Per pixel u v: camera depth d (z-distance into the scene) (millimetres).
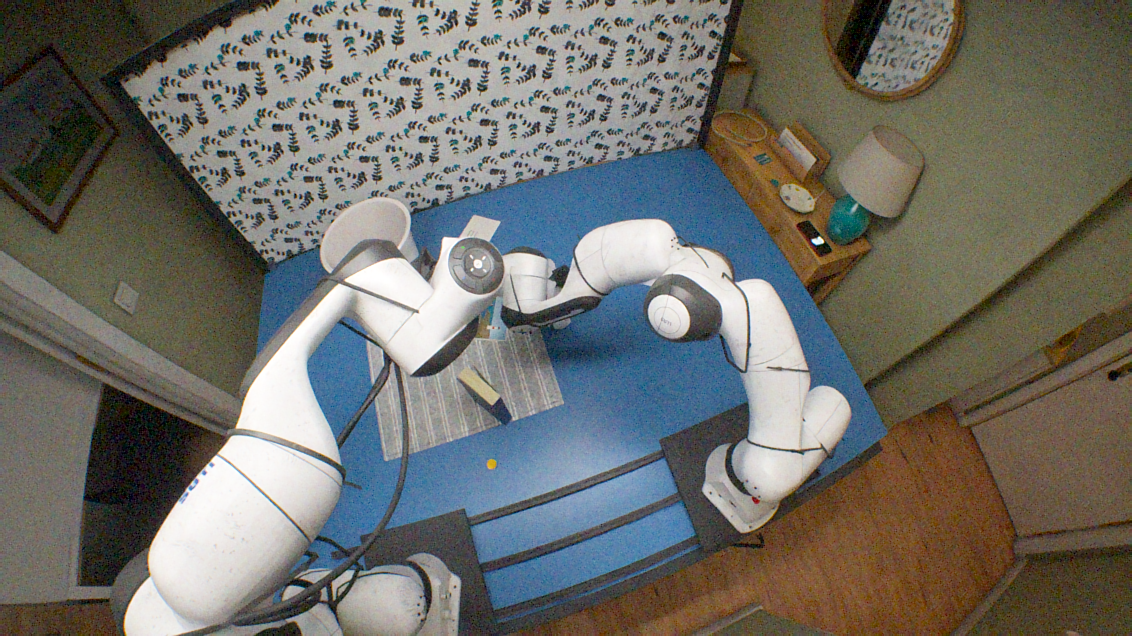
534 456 954
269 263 1219
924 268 1037
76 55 568
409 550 810
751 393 584
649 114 1350
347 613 434
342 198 1178
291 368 295
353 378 1044
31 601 436
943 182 881
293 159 981
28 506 526
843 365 1068
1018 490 1332
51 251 540
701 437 950
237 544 192
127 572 177
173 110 672
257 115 819
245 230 1079
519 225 1313
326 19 716
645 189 1403
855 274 1363
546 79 1099
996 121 654
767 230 1441
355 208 1018
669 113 1362
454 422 988
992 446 1504
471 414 999
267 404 263
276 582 218
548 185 1409
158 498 1233
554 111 1210
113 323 742
